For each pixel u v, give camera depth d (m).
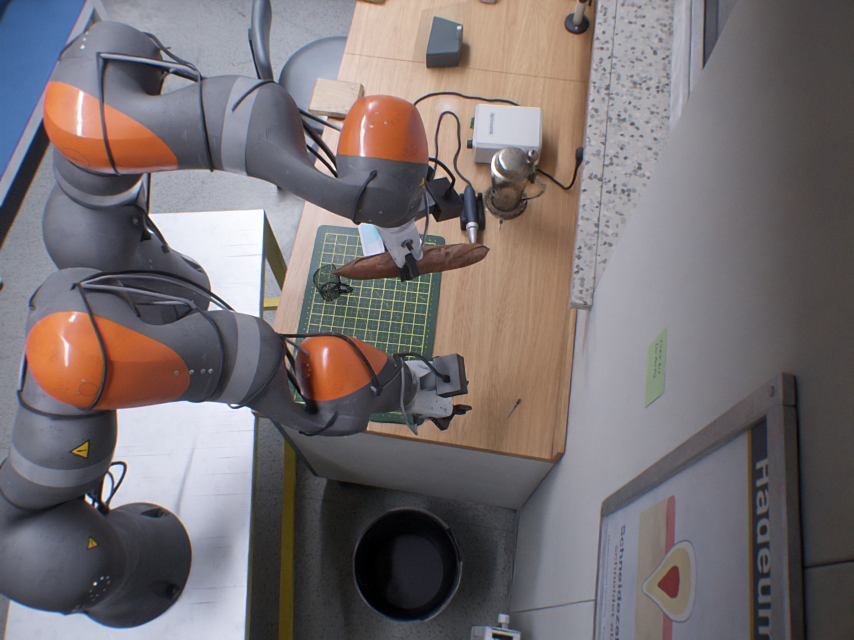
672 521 0.672
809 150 0.507
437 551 2.187
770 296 0.537
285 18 3.012
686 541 0.626
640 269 0.993
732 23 0.734
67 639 1.439
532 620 1.554
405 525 2.110
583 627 1.025
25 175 2.723
